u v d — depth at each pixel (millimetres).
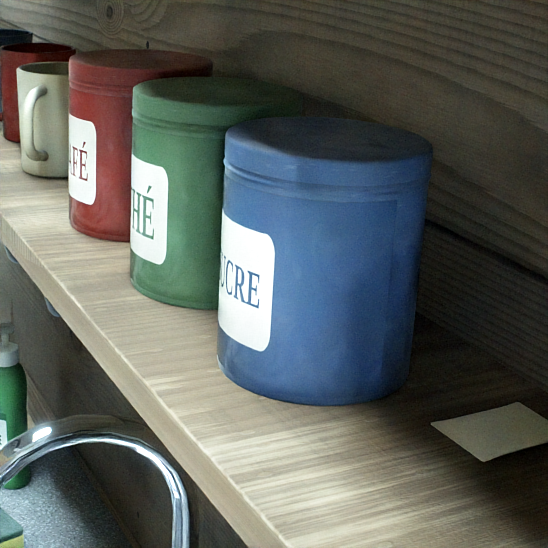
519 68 557
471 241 624
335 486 456
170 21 990
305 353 520
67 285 673
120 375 581
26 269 757
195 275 639
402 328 539
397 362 544
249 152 505
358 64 702
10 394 1319
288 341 520
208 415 514
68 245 750
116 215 756
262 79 830
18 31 1195
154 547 1196
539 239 558
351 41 707
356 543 414
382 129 566
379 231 505
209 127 610
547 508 446
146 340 597
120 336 600
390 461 480
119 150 741
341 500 445
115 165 744
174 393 534
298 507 438
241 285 528
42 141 913
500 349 598
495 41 573
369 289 513
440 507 443
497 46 572
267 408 524
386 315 525
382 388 540
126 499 1272
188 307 646
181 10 963
